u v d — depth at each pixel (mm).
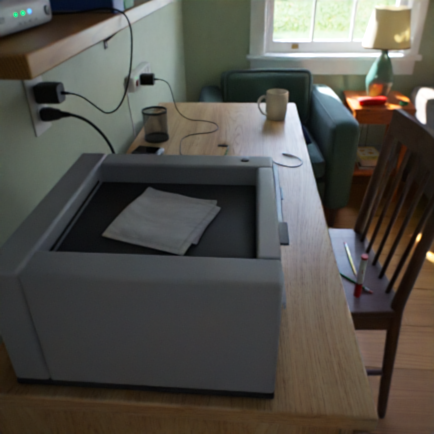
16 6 447
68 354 562
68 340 548
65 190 677
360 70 2595
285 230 655
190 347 536
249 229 636
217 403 576
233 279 484
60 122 952
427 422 1352
